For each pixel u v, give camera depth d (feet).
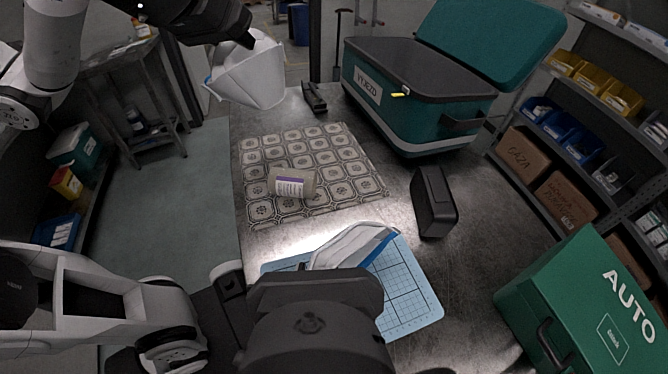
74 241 2.893
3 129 1.573
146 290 1.259
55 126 3.909
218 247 3.871
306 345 0.301
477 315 1.039
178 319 1.339
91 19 2.836
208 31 0.757
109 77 3.737
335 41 5.508
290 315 0.383
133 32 3.498
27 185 2.971
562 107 4.378
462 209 1.465
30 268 0.708
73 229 2.925
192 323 1.451
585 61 2.978
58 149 3.220
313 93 2.134
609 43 2.835
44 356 1.441
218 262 3.698
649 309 0.680
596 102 2.812
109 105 4.403
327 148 1.739
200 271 3.560
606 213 3.862
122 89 4.297
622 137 3.241
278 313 0.401
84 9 0.424
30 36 0.355
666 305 2.241
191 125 5.910
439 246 1.287
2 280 0.464
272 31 12.809
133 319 1.105
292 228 1.307
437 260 1.232
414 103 1.324
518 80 1.354
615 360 0.562
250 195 1.426
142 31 3.317
